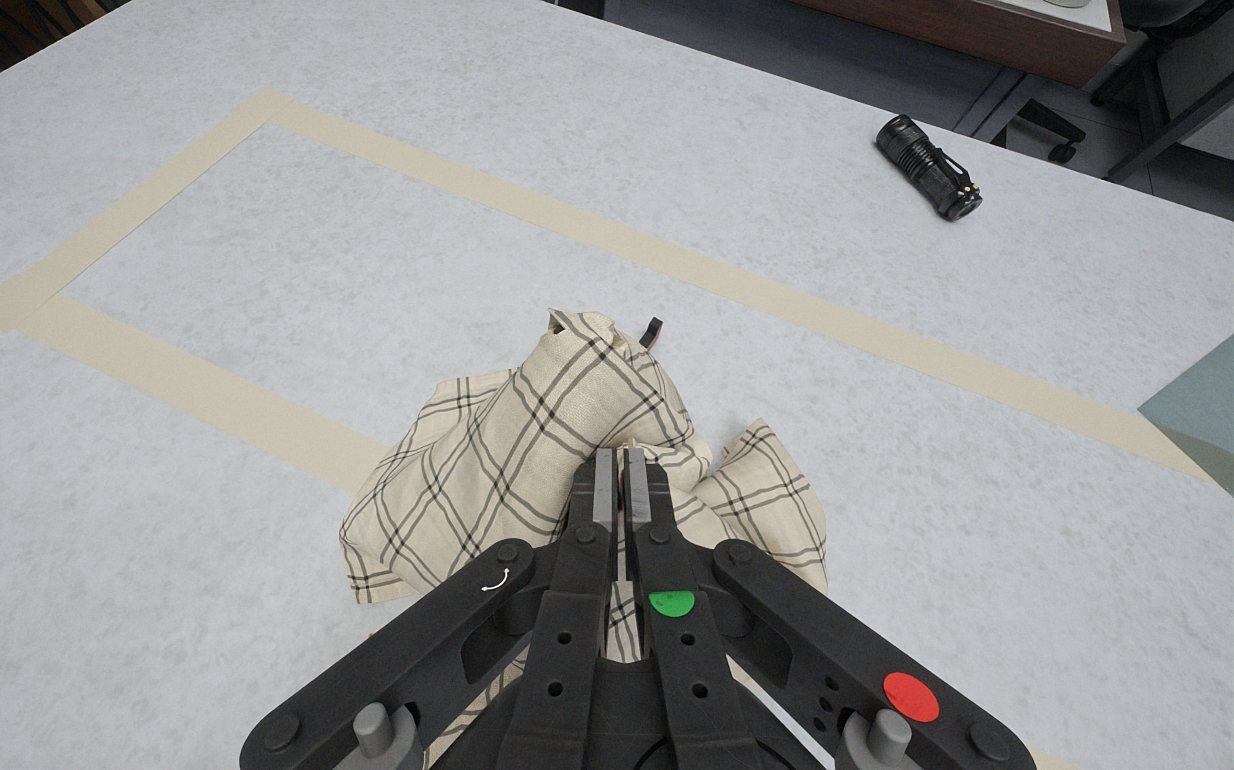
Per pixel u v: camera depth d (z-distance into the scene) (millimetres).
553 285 296
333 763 76
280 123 344
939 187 341
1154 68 1555
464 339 274
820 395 274
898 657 84
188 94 352
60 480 224
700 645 82
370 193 320
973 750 71
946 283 320
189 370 254
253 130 339
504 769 63
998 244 341
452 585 101
